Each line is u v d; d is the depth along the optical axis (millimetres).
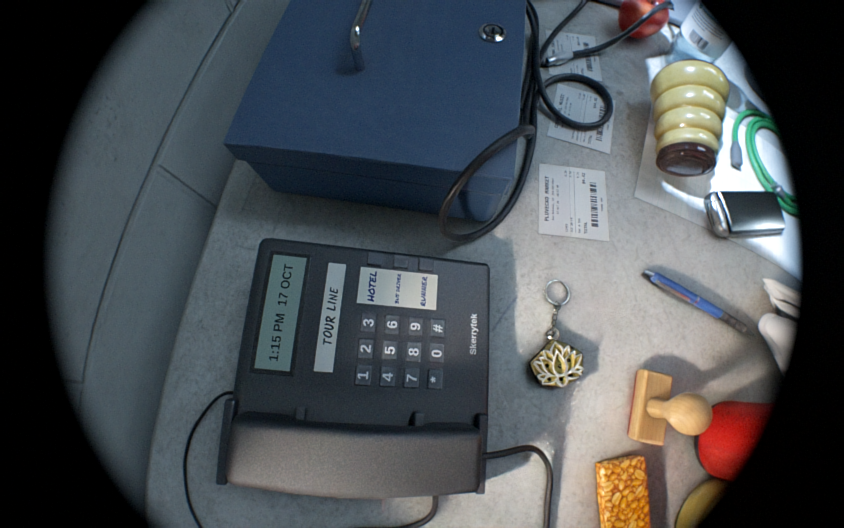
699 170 304
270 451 197
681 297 297
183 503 264
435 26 289
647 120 361
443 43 282
